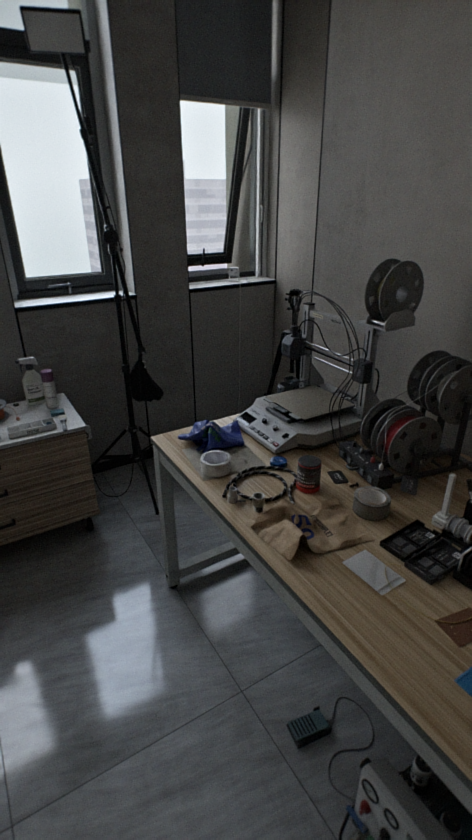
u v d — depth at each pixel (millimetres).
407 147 1610
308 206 2692
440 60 1446
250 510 1368
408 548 1206
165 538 1943
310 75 2454
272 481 1505
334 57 1787
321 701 1619
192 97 2493
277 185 2887
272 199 2957
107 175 2532
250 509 1372
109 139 2458
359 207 1849
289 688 1662
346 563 1168
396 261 1505
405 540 1238
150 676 1704
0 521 2099
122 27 2166
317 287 2166
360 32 1665
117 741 1502
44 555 2276
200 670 1725
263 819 1314
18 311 2372
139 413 2959
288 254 2945
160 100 2361
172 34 2281
